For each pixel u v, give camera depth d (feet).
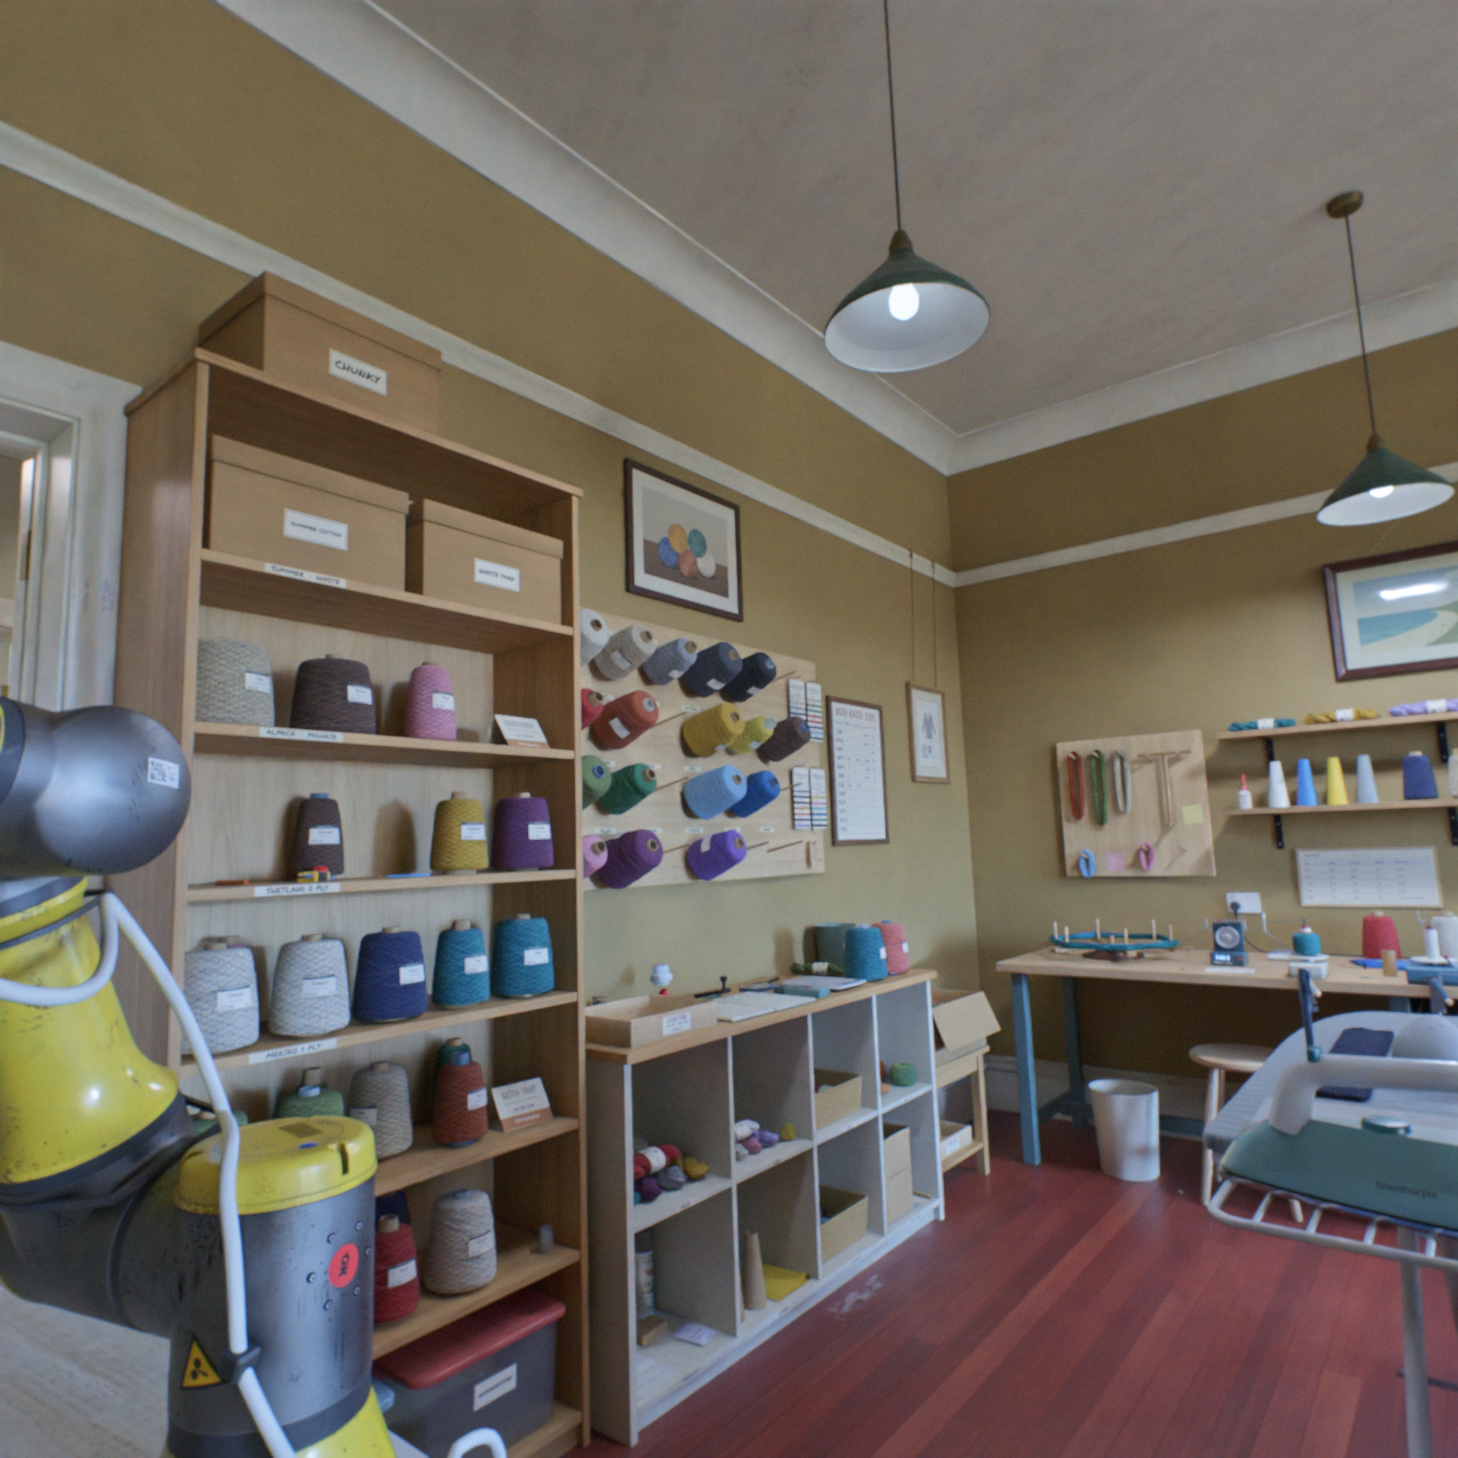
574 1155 6.719
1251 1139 3.249
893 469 14.115
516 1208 7.060
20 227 5.530
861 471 13.320
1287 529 12.400
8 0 5.607
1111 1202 10.440
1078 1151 12.160
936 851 13.881
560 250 9.047
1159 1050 12.866
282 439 6.181
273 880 6.184
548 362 8.764
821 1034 9.852
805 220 9.737
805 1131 8.511
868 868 12.309
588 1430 6.481
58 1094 1.532
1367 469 9.136
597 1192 6.812
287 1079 6.118
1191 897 12.769
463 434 7.904
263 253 6.585
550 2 7.146
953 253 10.365
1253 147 8.902
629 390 9.615
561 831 7.083
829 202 9.476
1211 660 12.850
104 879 5.433
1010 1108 14.030
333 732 5.585
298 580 5.543
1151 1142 11.123
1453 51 7.869
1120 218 9.866
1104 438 14.011
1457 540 11.152
